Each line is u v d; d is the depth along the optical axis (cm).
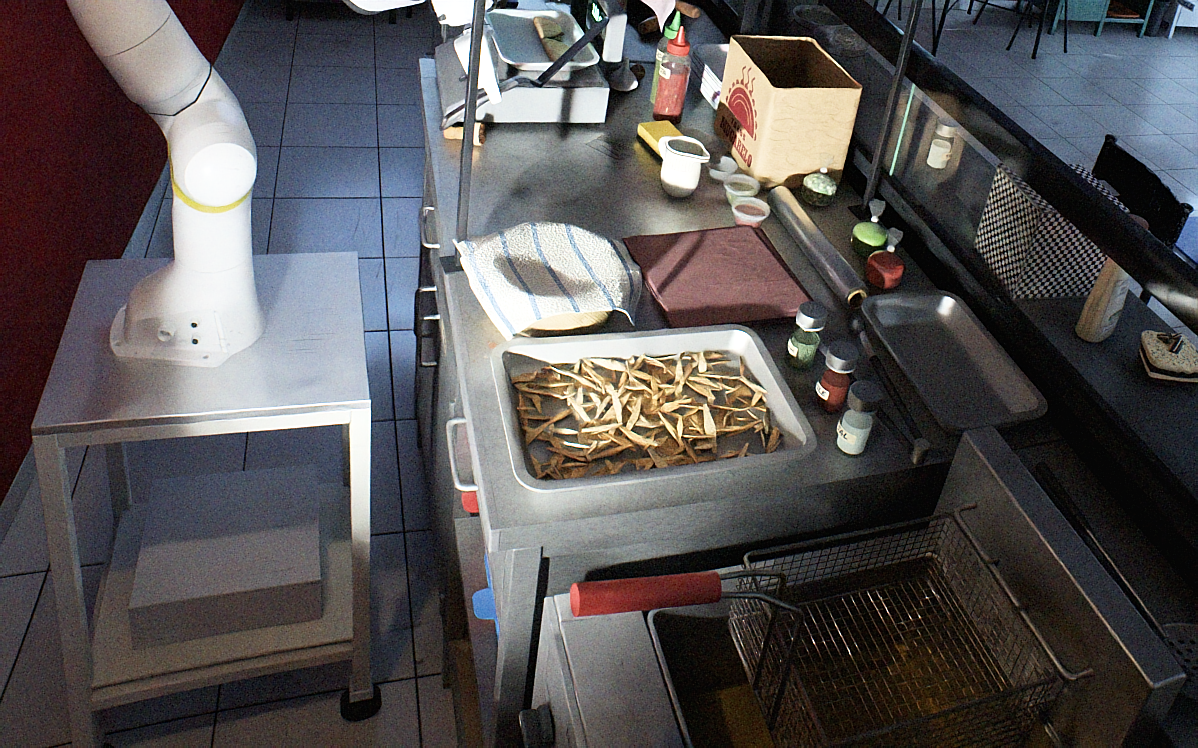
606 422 114.1
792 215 161.1
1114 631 86.2
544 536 99.4
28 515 182.4
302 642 149.7
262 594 147.8
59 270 203.3
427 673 169.9
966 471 109.2
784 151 173.8
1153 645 85.2
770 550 96.9
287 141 338.9
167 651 143.6
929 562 107.8
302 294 153.5
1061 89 525.9
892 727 80.0
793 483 110.3
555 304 123.2
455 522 152.4
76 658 132.4
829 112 174.0
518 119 179.5
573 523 100.0
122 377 128.4
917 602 113.8
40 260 191.9
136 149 262.3
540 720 92.3
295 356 140.0
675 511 104.5
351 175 326.9
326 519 173.3
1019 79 529.6
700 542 110.1
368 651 153.1
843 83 181.6
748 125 178.3
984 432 110.7
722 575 81.4
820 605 102.8
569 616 96.1
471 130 131.0
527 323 122.7
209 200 123.0
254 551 153.2
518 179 163.7
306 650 150.0
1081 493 115.2
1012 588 100.0
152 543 150.3
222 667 144.5
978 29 600.1
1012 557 100.4
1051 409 160.7
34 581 170.4
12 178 176.2
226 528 156.1
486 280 125.6
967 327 140.7
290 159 328.4
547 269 131.7
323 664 167.3
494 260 129.3
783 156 174.1
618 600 75.5
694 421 115.7
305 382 135.6
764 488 108.9
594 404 116.4
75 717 136.1
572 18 201.3
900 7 585.6
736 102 184.1
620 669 91.4
